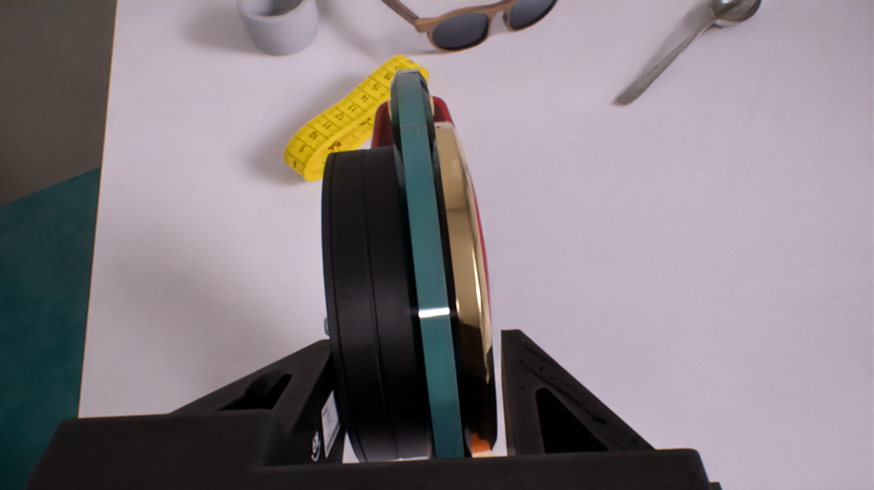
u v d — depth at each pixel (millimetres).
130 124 397
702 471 76
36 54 814
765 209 347
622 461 77
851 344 305
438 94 400
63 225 717
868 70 397
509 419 119
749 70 401
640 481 75
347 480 78
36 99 873
